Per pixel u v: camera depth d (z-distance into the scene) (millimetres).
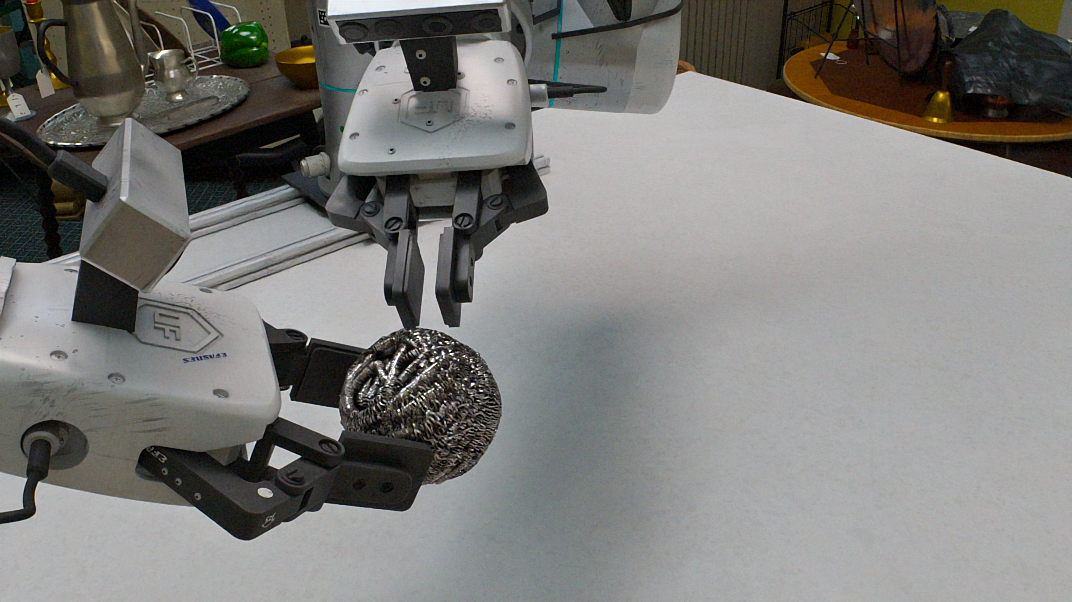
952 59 1778
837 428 635
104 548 553
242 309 368
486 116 453
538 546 547
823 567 524
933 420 638
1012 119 1748
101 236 261
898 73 2030
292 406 678
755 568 525
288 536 560
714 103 1265
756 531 551
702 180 1027
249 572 534
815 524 554
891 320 756
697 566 528
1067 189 981
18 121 1556
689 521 561
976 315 759
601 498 581
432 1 420
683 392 678
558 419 655
